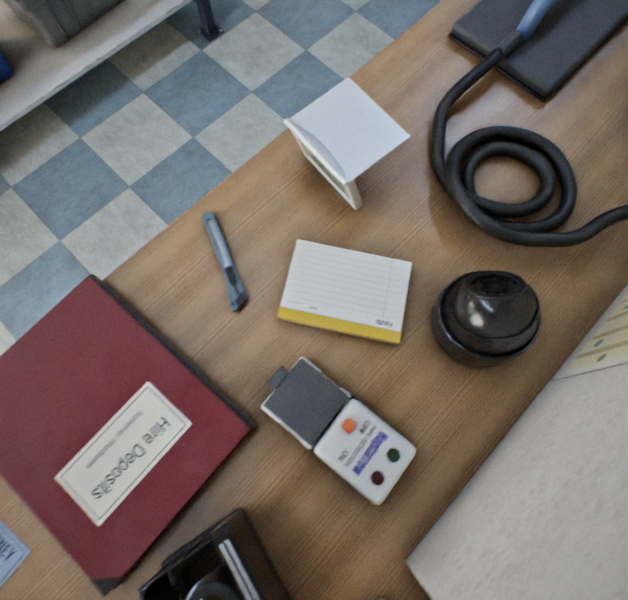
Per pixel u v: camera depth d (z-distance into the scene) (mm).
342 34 1804
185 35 1799
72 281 1458
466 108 633
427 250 562
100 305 515
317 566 450
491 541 340
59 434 469
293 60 1760
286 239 566
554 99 639
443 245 564
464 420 496
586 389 410
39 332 504
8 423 472
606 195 589
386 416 497
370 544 456
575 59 632
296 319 520
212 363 515
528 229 552
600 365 426
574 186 568
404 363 516
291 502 469
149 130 1650
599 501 271
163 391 484
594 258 560
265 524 462
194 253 560
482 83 648
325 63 1755
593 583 225
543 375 512
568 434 371
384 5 1856
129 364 493
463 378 511
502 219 558
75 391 483
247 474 477
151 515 445
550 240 526
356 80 649
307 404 470
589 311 537
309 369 482
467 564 343
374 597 442
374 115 512
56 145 1628
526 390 507
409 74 653
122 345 500
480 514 391
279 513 465
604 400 365
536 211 564
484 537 354
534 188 592
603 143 615
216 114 1674
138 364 493
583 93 643
